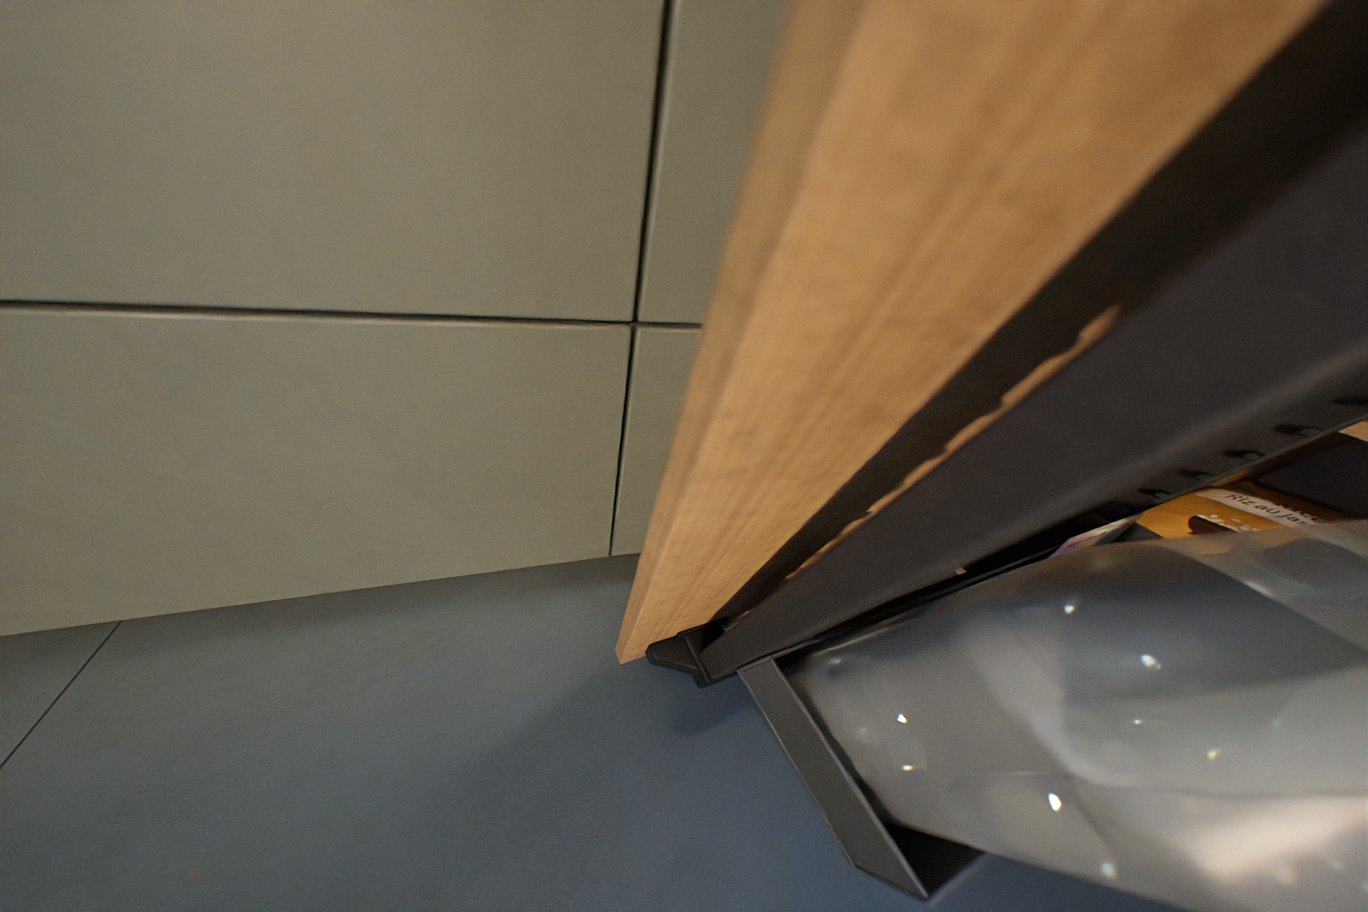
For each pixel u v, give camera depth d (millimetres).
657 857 355
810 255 65
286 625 479
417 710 424
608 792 387
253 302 174
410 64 126
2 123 119
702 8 129
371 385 222
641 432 309
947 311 89
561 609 537
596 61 134
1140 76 57
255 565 350
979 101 53
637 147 157
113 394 194
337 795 363
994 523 98
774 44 140
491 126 142
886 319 85
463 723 419
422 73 128
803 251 63
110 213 140
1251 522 525
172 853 324
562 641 502
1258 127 74
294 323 185
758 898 342
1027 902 359
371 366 212
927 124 53
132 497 253
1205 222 94
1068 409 80
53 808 336
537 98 139
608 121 148
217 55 117
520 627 511
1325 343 54
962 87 51
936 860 177
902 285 77
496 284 190
